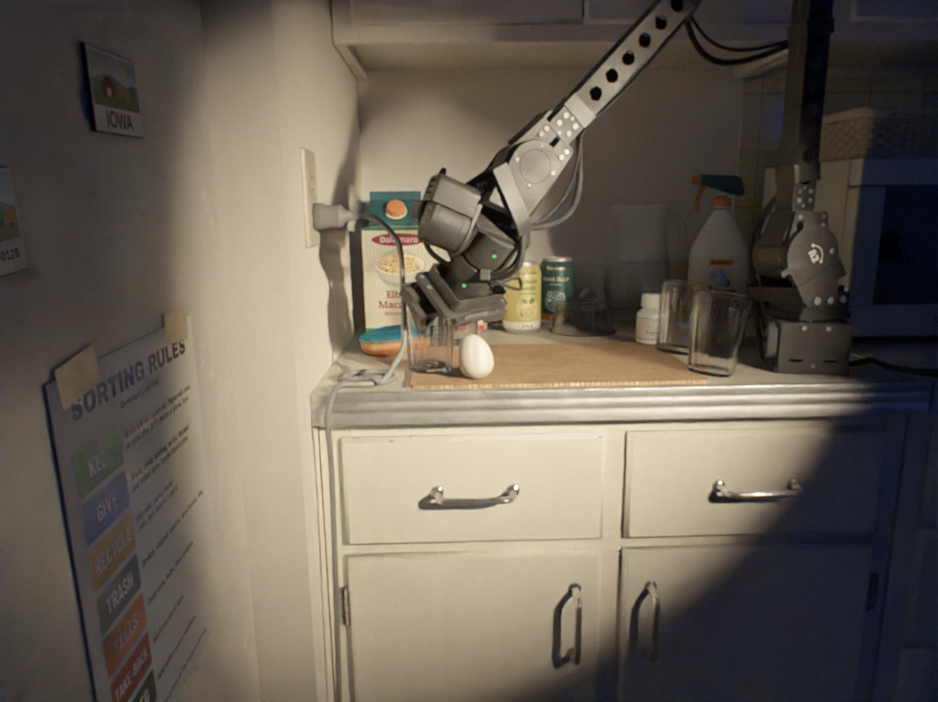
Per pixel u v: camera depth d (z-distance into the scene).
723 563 0.912
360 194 1.355
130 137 0.476
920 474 0.905
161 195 0.527
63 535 0.385
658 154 1.389
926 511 0.907
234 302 0.731
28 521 0.354
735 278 1.284
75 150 0.405
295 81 0.777
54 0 0.386
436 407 0.830
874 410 0.847
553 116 0.777
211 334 0.633
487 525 0.890
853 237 1.026
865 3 1.038
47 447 0.371
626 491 0.892
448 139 1.371
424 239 0.767
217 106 0.689
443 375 0.890
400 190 1.389
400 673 0.933
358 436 0.871
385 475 0.871
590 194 1.402
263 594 0.806
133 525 0.467
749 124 1.375
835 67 1.363
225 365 0.671
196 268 0.598
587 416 0.838
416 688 0.939
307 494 0.801
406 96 1.351
